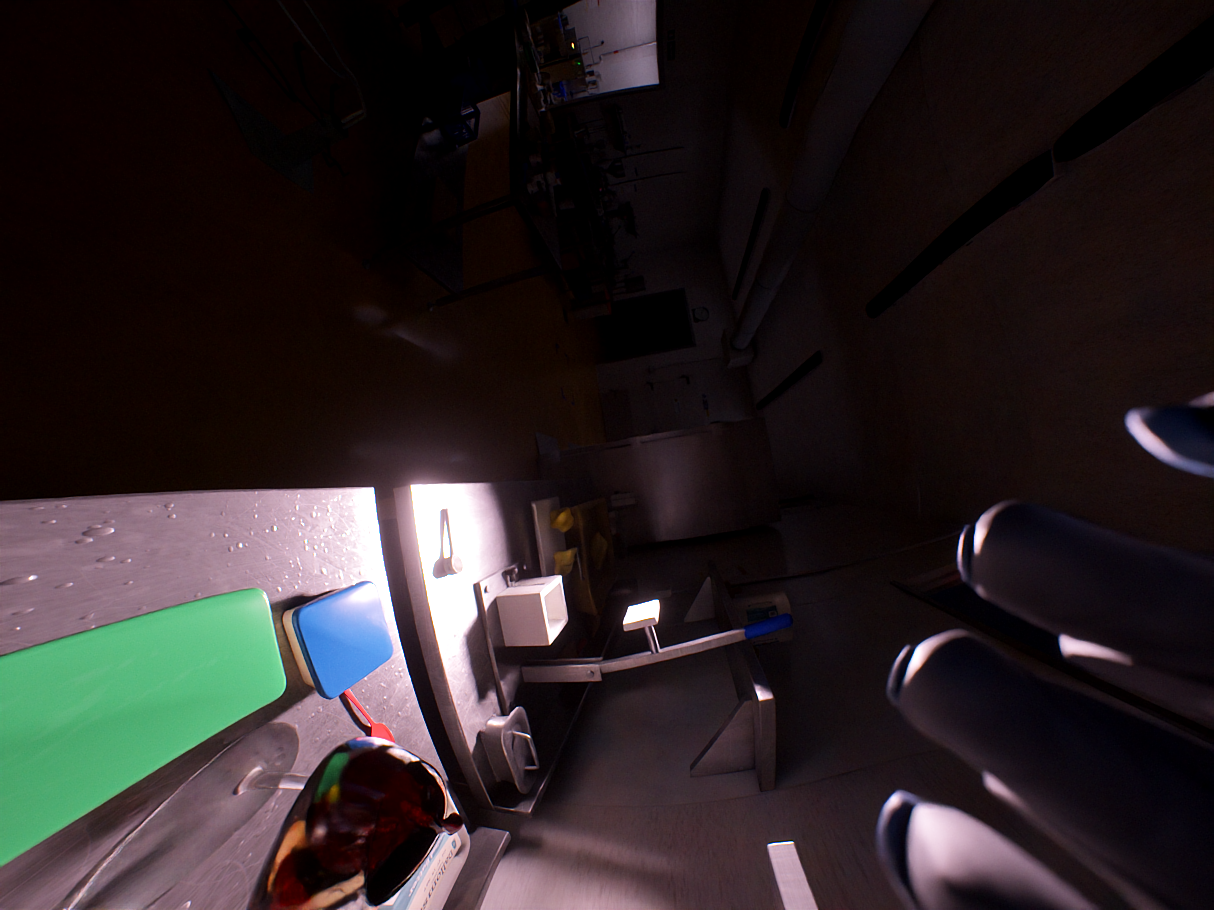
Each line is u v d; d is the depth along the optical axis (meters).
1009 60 1.101
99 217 0.618
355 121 0.878
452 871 0.347
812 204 2.464
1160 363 0.884
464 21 2.504
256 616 0.222
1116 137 0.923
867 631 1.065
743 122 3.673
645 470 3.391
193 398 0.667
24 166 0.589
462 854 0.368
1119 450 0.954
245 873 0.222
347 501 0.435
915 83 1.354
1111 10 0.966
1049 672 0.576
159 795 0.195
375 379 1.546
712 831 0.458
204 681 0.182
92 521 0.182
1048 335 1.057
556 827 0.511
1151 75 0.862
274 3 1.038
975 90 1.169
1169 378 0.878
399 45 1.607
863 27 1.194
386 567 1.139
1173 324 0.868
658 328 11.507
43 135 0.613
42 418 0.529
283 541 0.317
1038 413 1.139
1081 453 1.024
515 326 3.500
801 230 2.861
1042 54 1.045
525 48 1.461
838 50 1.302
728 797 0.543
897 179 1.619
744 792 0.546
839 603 1.366
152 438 0.600
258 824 0.226
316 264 1.134
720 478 3.282
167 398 0.626
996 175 1.125
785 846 0.246
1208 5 0.876
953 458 1.879
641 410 7.747
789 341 4.664
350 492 0.444
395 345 1.711
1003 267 1.160
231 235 0.773
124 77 0.709
